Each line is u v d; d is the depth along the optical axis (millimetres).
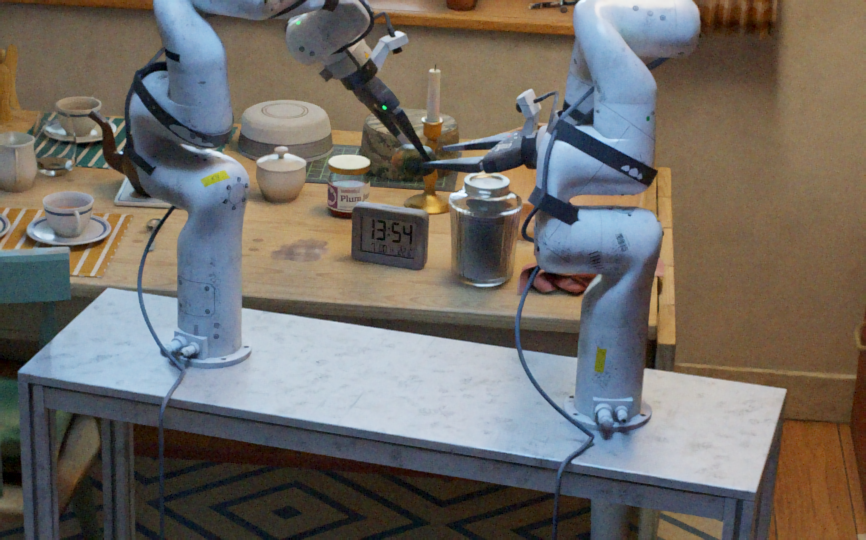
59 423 3622
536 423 3045
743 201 4713
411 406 3083
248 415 3060
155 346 3241
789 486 4587
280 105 4199
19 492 3525
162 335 3279
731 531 2911
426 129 3870
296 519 4381
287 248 3728
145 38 4716
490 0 4721
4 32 4746
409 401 3097
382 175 4059
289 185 3906
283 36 4680
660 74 4623
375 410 3067
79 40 4734
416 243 3641
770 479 3191
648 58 4612
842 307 4784
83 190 3959
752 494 2881
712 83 4618
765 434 3035
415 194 3957
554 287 3594
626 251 2935
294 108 4185
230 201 3093
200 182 3079
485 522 4393
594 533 3713
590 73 2947
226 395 3096
